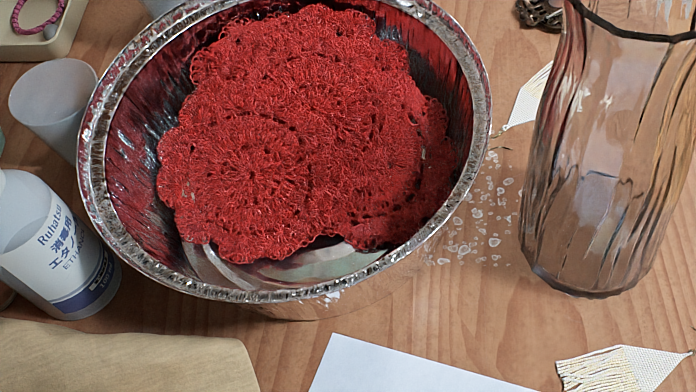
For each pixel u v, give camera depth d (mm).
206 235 422
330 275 420
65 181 458
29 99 492
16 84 500
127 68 411
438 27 423
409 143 431
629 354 391
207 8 435
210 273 422
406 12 431
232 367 381
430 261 424
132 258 349
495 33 515
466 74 405
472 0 532
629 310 406
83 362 356
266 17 445
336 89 429
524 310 407
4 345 351
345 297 376
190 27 429
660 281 414
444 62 428
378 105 428
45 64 508
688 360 390
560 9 511
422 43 438
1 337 352
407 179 430
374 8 443
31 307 414
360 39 445
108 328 406
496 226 435
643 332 399
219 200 422
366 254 427
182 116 424
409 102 435
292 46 431
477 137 382
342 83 429
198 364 376
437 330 402
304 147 420
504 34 514
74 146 471
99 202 366
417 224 426
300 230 418
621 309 406
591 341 397
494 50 507
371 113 427
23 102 491
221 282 419
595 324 402
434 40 426
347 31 444
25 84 499
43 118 484
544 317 404
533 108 478
